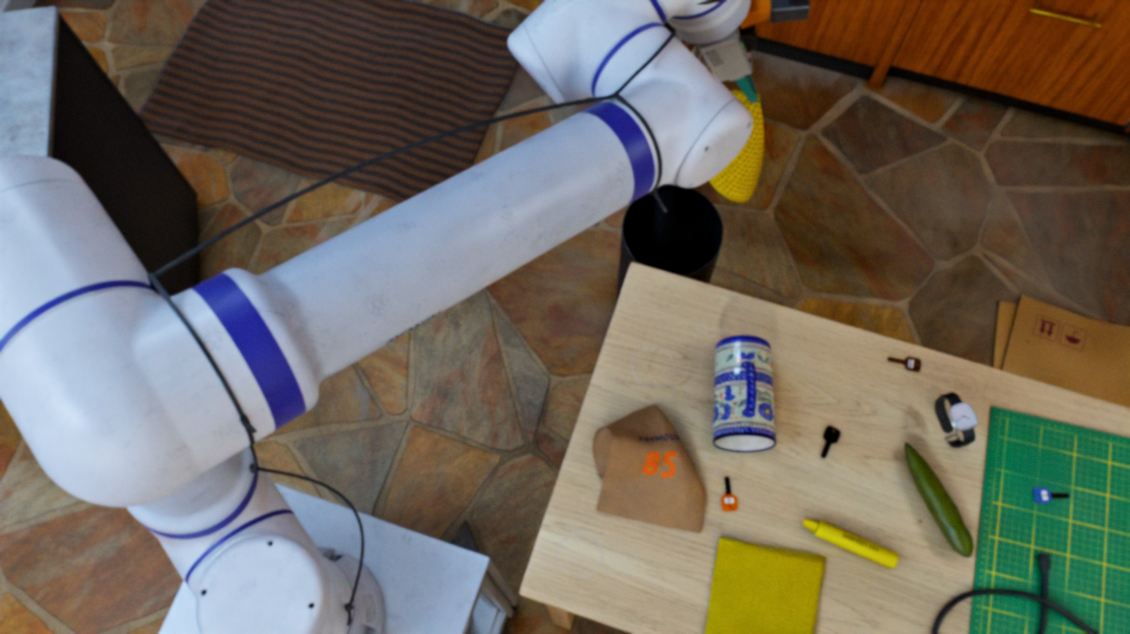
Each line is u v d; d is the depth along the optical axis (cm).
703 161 93.0
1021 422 143.8
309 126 255.3
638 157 88.3
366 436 225.0
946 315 234.7
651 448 138.5
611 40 94.5
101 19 269.5
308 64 262.5
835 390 146.2
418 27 266.6
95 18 269.6
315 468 222.3
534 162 84.3
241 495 117.6
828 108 256.6
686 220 205.8
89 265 71.1
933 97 257.4
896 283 237.9
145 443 66.7
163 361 68.1
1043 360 228.5
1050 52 227.8
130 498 68.8
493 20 268.0
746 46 112.5
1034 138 252.8
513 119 256.2
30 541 216.9
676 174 93.2
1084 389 225.8
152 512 114.0
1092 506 139.2
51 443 66.2
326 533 148.1
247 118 256.4
